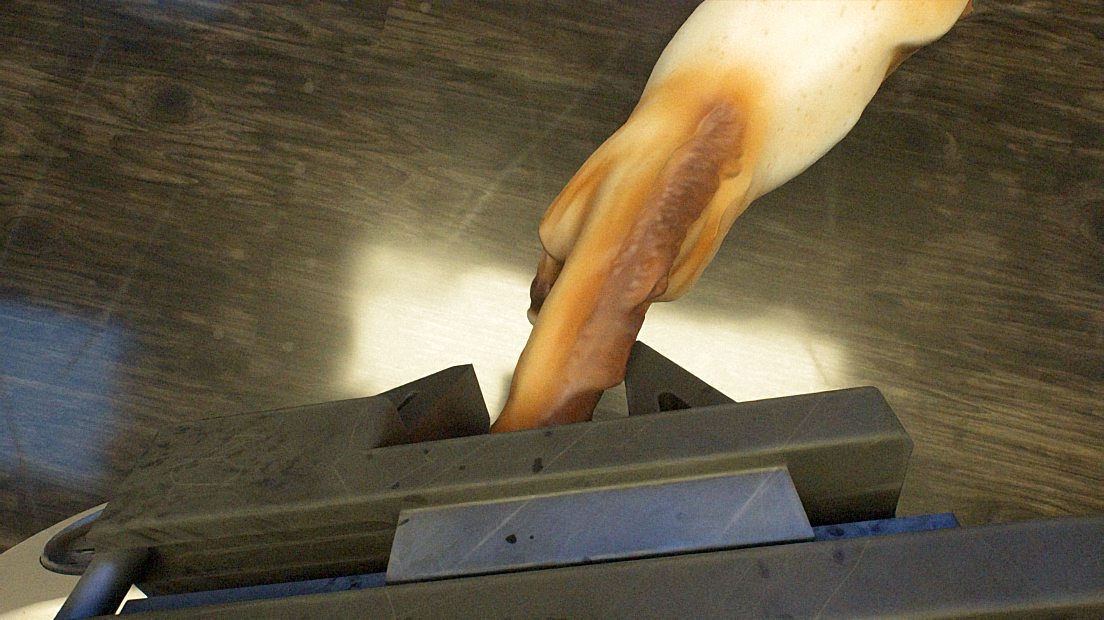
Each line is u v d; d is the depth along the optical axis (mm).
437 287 257
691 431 62
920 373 247
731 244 253
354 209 260
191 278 261
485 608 51
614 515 58
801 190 253
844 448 58
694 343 251
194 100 266
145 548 71
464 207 258
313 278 259
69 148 267
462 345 255
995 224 249
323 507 63
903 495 244
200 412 258
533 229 257
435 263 258
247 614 54
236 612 54
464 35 263
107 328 262
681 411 64
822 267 251
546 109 260
